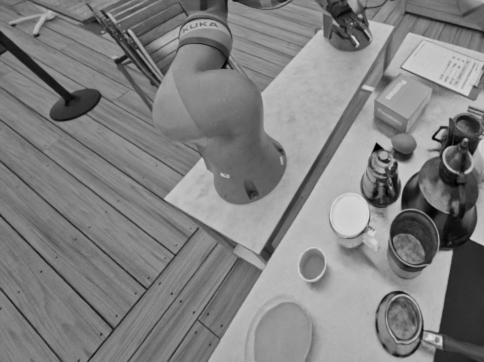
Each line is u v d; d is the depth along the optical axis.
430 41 1.264
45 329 1.175
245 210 0.860
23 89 2.170
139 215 1.503
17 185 1.620
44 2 1.729
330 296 0.602
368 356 0.537
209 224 0.831
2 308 1.224
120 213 1.515
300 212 0.727
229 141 0.761
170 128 0.628
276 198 0.886
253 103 0.710
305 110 1.145
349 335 0.558
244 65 2.381
